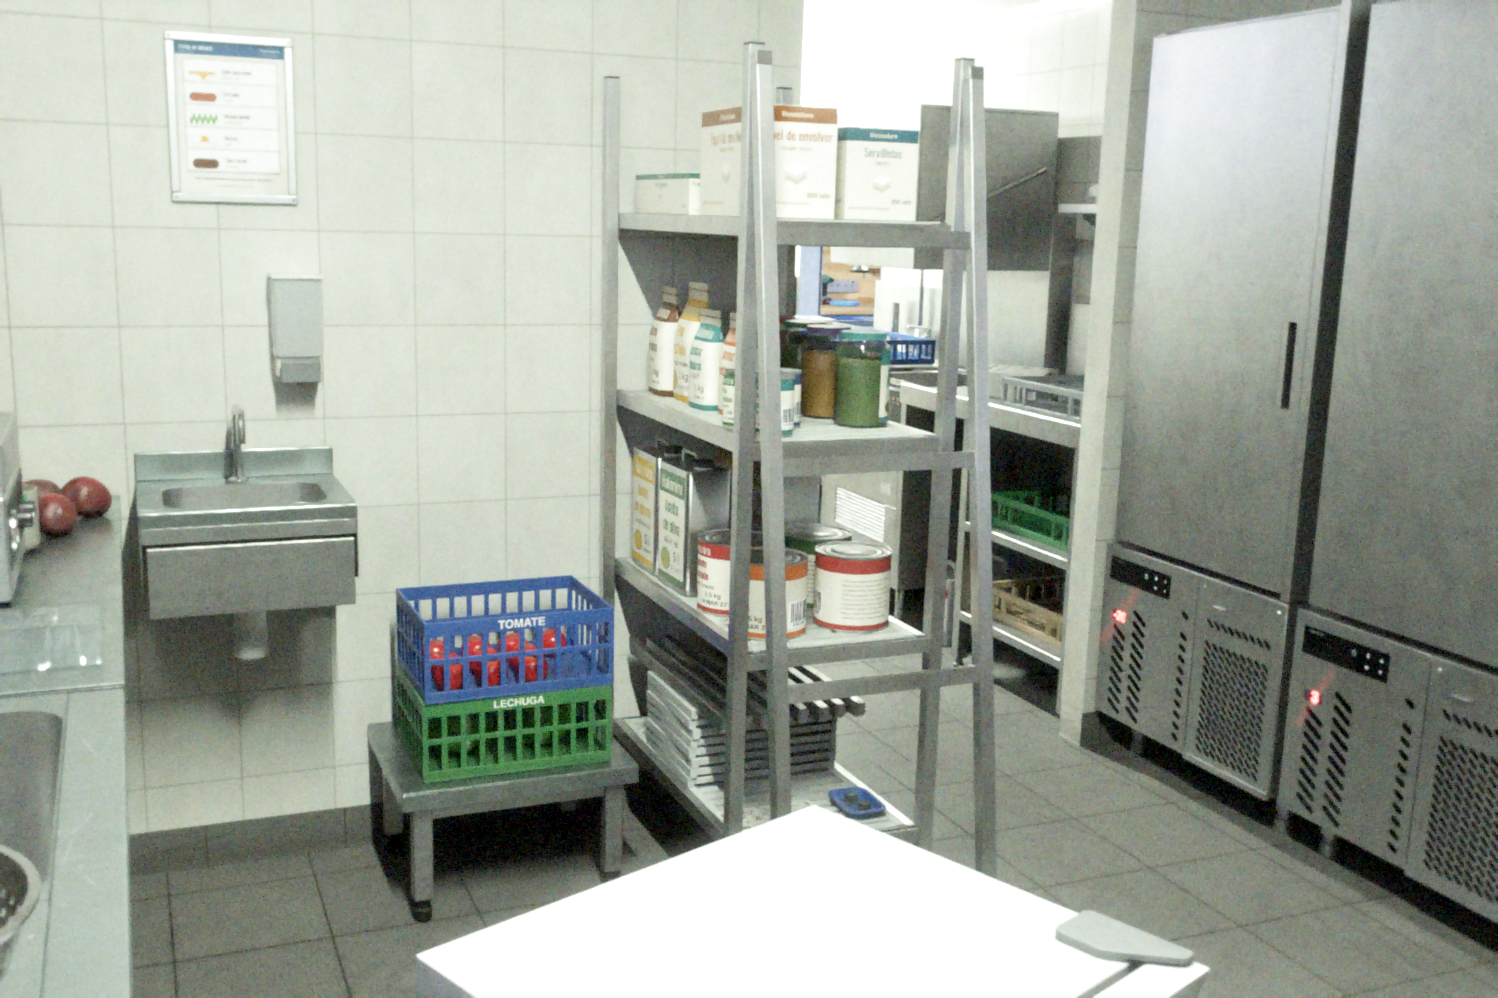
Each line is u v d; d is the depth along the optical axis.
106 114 2.904
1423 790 3.077
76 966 1.086
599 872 3.290
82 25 2.858
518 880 3.240
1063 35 5.268
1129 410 3.912
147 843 3.206
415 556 3.316
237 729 3.236
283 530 2.840
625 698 3.586
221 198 3.004
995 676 4.782
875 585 2.886
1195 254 3.641
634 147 3.330
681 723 3.159
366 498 3.248
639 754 3.366
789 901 1.314
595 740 3.224
